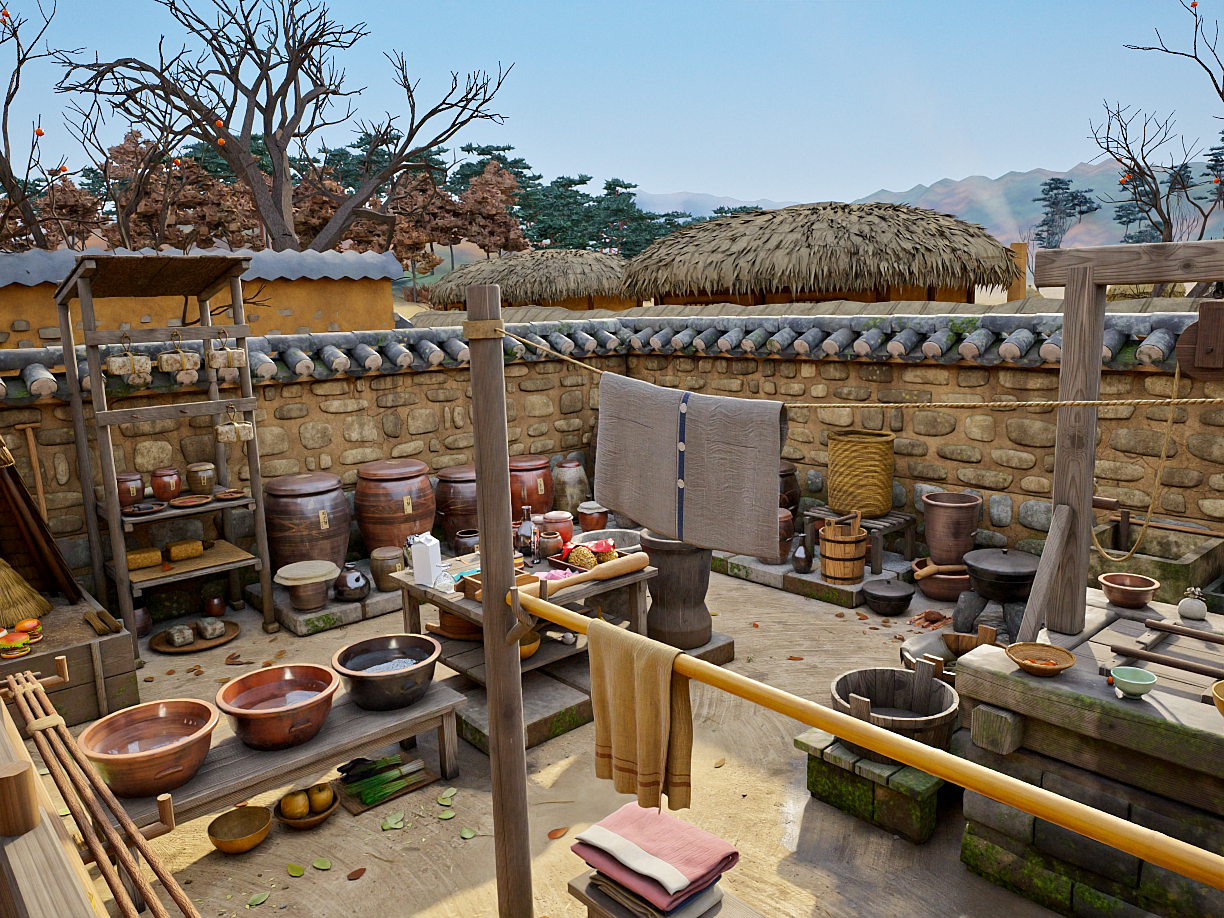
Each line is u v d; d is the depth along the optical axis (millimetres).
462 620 4116
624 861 2108
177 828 3244
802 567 5528
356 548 6222
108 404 5117
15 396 4777
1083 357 2755
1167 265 2552
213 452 5511
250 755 3087
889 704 3413
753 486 1505
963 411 5517
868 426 6021
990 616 5067
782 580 5607
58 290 4706
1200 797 2343
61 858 584
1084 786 2545
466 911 2751
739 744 3718
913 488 5831
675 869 2062
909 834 3007
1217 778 2305
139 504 4773
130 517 4652
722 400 1550
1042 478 5202
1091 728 2462
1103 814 1166
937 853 2959
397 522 5735
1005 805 2734
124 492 4850
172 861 3050
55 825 1064
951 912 2677
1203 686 2555
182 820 2855
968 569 4810
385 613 5417
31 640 4092
